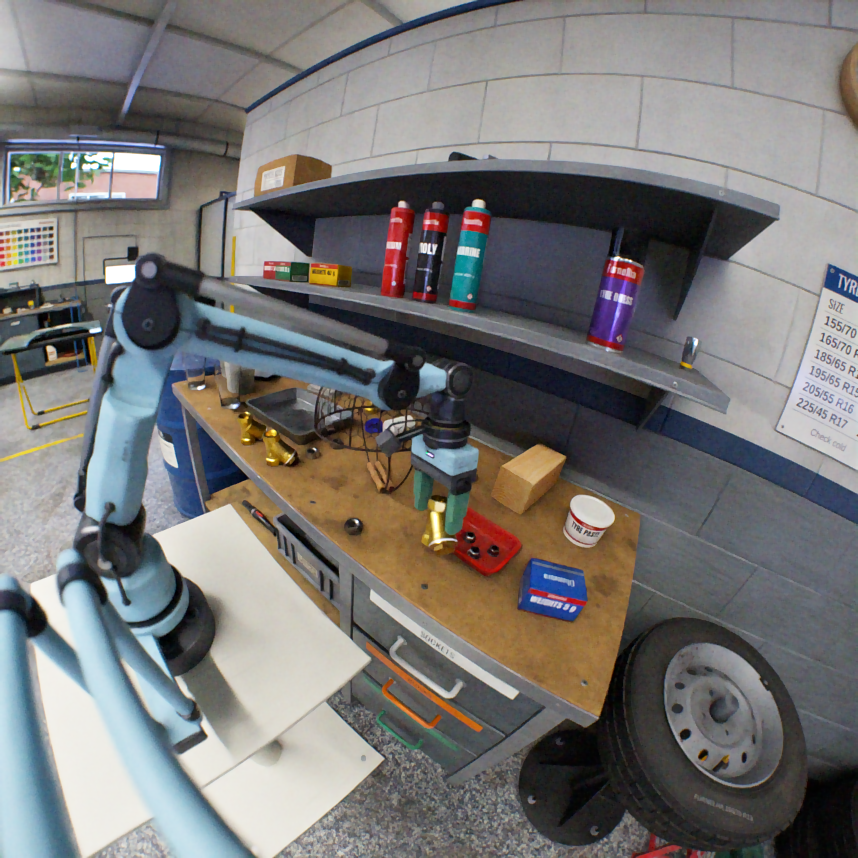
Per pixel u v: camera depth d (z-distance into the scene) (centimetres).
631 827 48.7
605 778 55.7
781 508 51.4
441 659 50.9
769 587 54.2
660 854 34.9
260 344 27.3
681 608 71.9
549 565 49.7
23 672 5.5
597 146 58.7
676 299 59.7
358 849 48.1
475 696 48.3
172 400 129.0
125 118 255.1
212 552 51.5
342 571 62.1
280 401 106.1
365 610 61.8
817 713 39.3
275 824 49.6
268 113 126.2
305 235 121.2
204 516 58.8
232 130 389.1
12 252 214.2
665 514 71.9
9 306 232.1
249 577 48.9
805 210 34.1
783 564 51.5
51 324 286.0
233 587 46.3
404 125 86.8
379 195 75.3
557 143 64.3
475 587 51.5
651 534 75.2
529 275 79.9
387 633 59.3
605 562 58.8
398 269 68.3
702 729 35.5
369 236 108.2
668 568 73.3
